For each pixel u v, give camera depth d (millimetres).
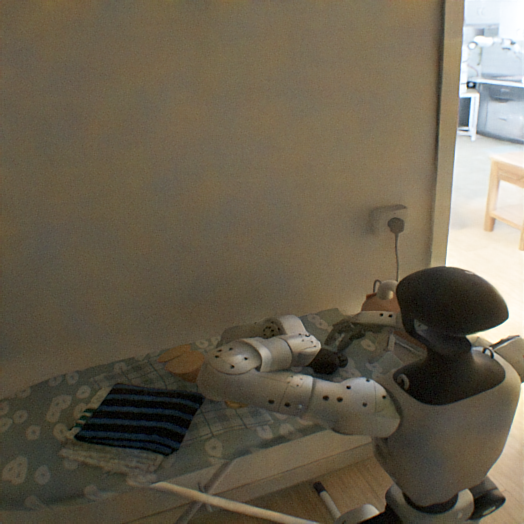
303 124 1112
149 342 1228
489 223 3624
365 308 1271
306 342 779
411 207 1339
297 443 1625
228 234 1171
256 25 975
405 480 737
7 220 971
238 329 862
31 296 1061
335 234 1286
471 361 692
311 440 1645
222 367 671
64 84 898
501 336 2459
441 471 739
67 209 1006
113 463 852
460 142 6377
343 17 1032
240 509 1218
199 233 1142
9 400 1033
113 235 1068
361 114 1154
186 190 1083
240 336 859
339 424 687
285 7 979
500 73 6719
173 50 941
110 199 1030
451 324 607
